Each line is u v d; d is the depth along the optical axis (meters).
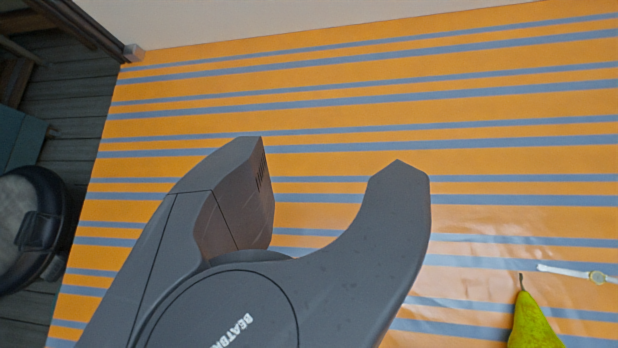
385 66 0.469
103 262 0.482
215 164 0.116
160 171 0.509
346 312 0.067
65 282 0.488
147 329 0.066
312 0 0.460
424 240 0.084
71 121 1.695
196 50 0.573
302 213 0.430
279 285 0.073
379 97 0.455
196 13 0.498
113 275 0.471
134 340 0.066
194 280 0.075
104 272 0.476
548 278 0.340
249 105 0.507
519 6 0.446
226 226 0.116
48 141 1.690
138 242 0.085
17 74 1.799
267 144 0.476
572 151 0.373
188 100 0.541
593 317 0.321
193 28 0.534
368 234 0.084
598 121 0.376
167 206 0.095
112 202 0.513
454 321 0.349
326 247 0.081
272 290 0.072
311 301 0.070
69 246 1.035
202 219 0.095
